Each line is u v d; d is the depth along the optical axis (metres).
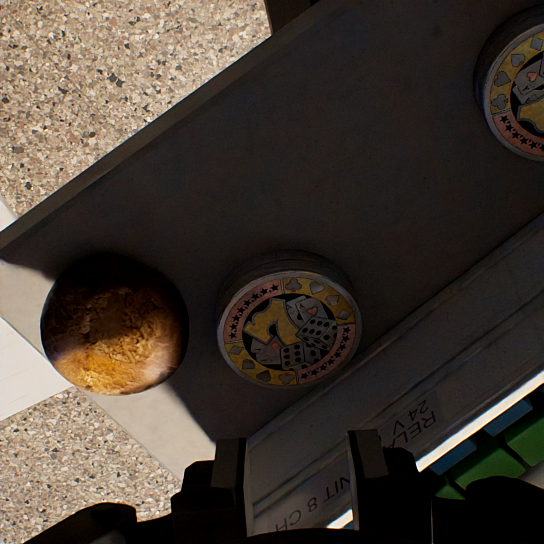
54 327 0.435
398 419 0.439
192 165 0.436
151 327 0.432
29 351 1.331
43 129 1.215
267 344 0.459
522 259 0.447
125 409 0.488
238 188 0.442
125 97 1.204
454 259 0.464
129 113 1.213
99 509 0.250
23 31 1.162
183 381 0.483
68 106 1.204
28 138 1.218
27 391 1.358
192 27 1.173
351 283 0.463
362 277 0.465
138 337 0.431
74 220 0.443
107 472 1.440
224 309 0.449
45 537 0.242
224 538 0.222
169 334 0.435
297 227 0.452
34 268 0.452
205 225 0.448
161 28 1.171
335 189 0.445
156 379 0.440
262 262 0.451
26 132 1.215
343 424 0.461
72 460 1.427
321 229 0.453
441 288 0.470
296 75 0.421
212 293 0.463
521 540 0.248
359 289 0.467
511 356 0.419
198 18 1.169
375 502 0.234
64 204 0.442
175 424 0.493
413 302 0.472
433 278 0.467
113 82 1.195
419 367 0.450
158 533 0.254
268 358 0.462
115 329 0.431
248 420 0.495
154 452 0.500
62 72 1.186
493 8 0.414
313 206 0.448
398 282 0.467
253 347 0.458
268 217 0.449
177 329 0.437
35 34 1.164
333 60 0.420
